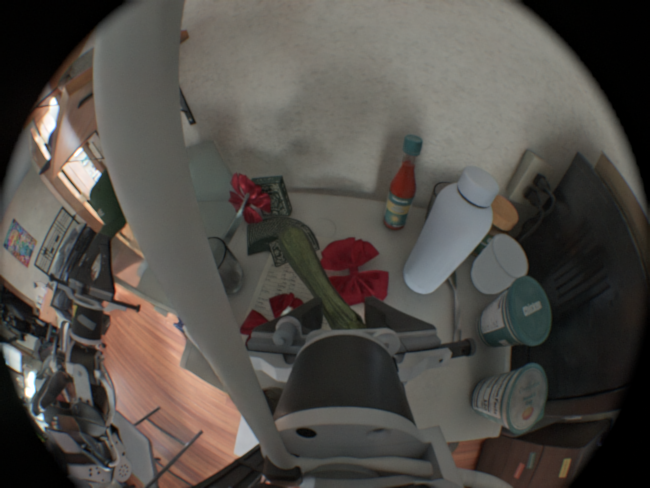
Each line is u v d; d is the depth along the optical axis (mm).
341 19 124
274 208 399
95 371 114
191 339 282
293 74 225
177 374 1023
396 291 309
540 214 207
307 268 214
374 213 395
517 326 153
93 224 1143
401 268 328
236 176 330
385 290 295
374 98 241
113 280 181
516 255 232
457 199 153
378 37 142
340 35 151
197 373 270
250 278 351
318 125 313
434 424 198
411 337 111
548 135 131
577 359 86
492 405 143
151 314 1274
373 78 209
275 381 260
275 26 140
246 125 332
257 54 189
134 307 194
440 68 155
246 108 294
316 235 382
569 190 128
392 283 317
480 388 189
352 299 296
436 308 286
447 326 269
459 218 154
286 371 96
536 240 235
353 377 58
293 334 110
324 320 299
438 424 197
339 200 423
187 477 605
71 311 1354
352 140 327
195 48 155
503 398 128
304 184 461
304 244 226
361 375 59
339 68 205
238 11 101
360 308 303
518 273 222
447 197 162
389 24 116
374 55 172
